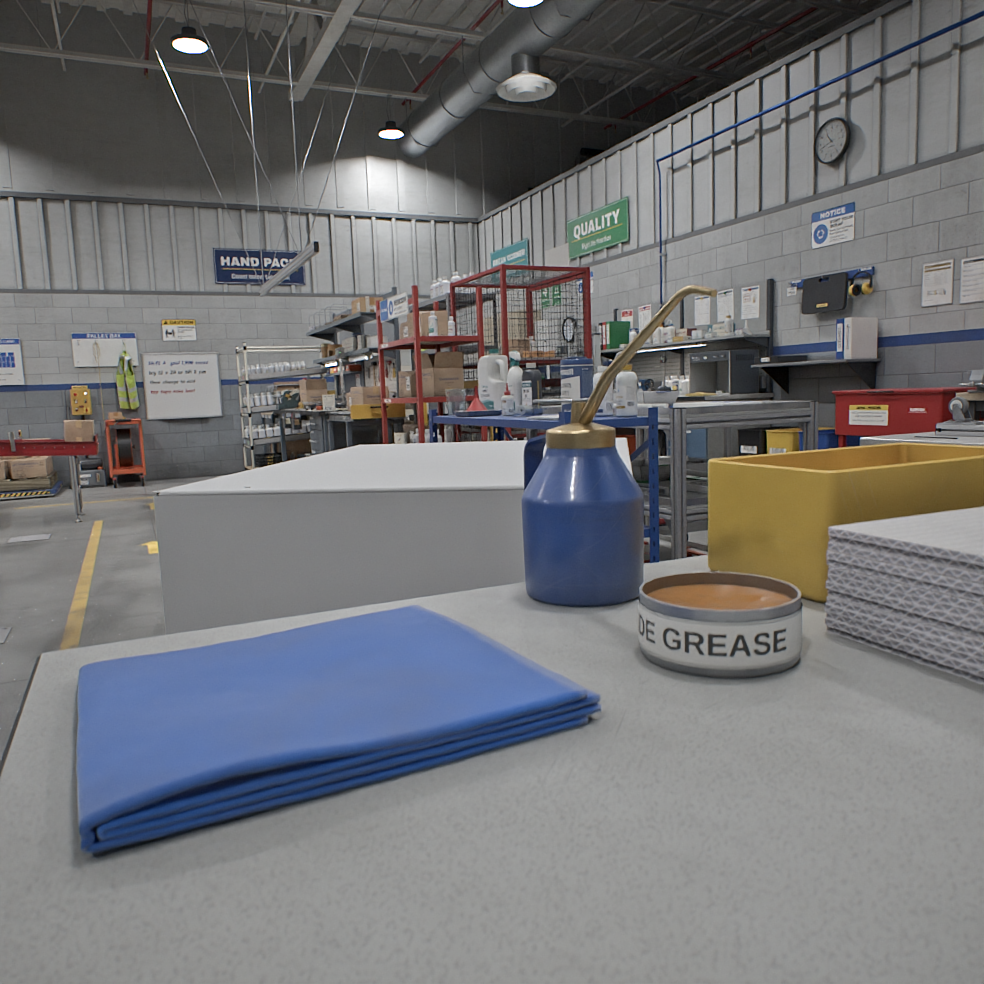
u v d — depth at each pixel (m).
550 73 12.191
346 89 10.384
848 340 5.716
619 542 0.452
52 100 9.557
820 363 5.916
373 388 6.488
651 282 8.239
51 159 9.611
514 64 8.137
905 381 5.654
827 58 6.048
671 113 13.224
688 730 0.288
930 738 0.274
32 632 3.577
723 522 0.508
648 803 0.239
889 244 5.674
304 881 0.206
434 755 0.266
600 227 9.009
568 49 9.438
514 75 8.155
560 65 11.910
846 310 6.061
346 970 0.173
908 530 0.371
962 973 0.165
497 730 0.280
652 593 0.388
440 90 9.698
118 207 9.975
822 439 5.717
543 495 0.457
